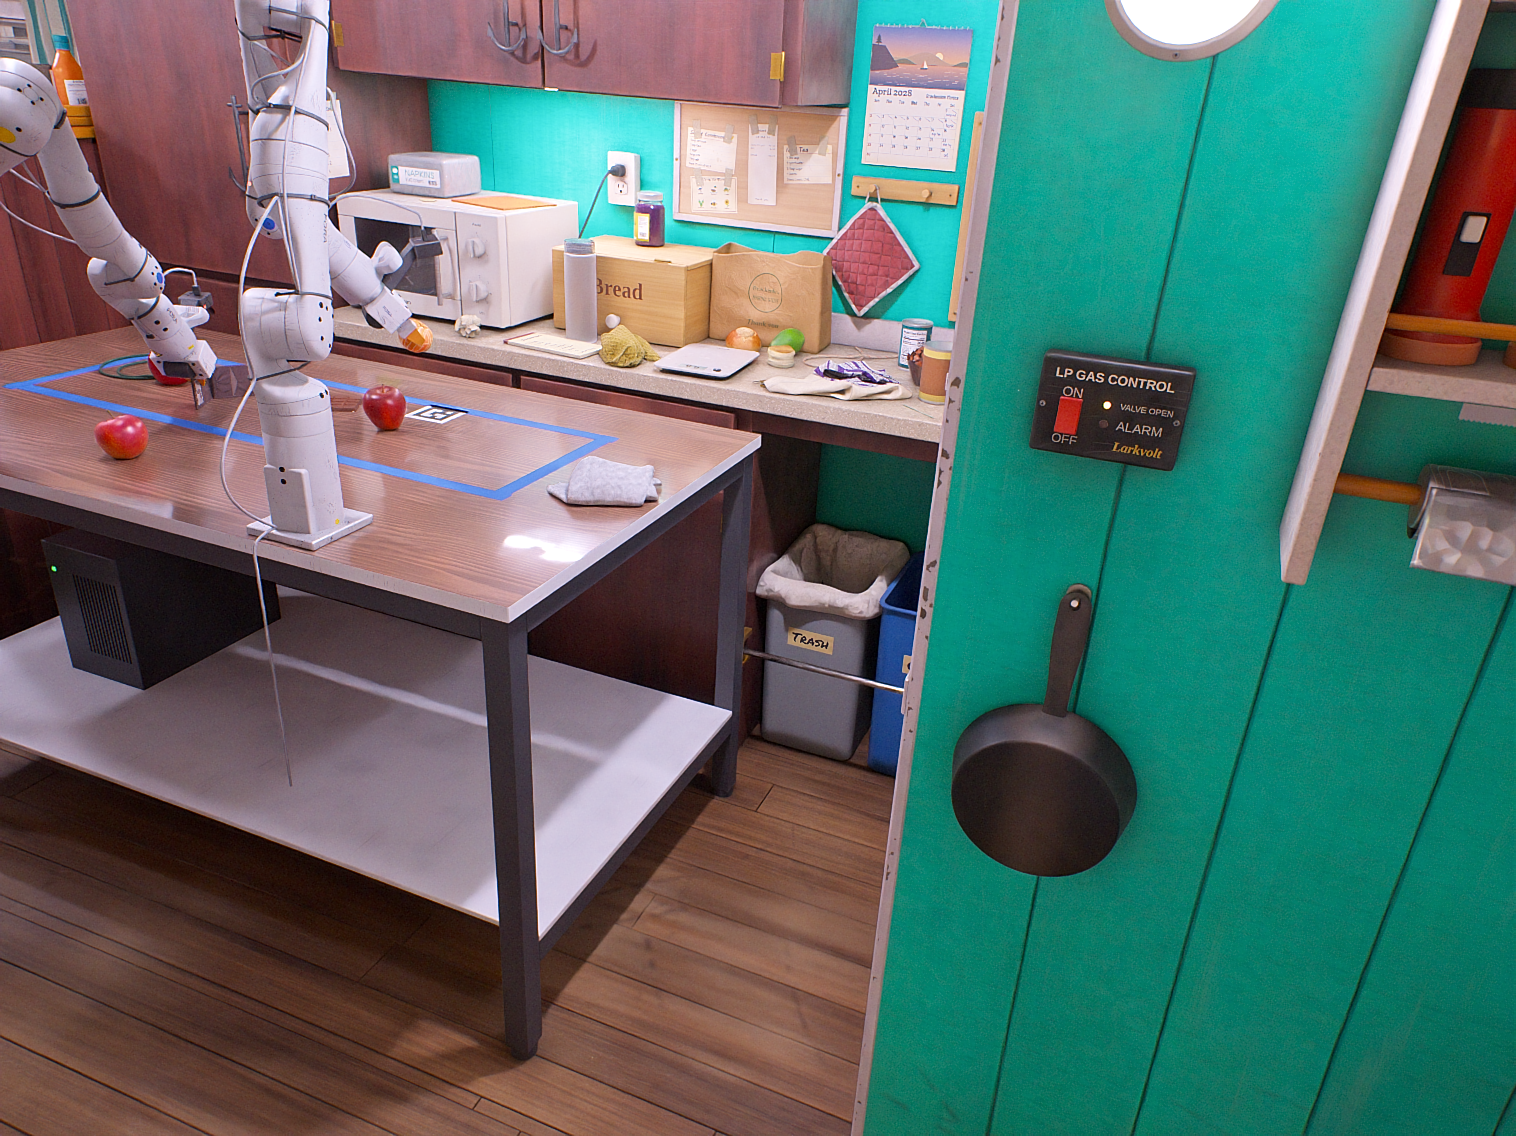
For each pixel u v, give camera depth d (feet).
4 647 7.942
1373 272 2.368
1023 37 2.785
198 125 8.115
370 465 6.059
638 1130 5.534
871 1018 4.275
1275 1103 3.708
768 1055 5.980
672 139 8.427
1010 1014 4.016
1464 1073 3.403
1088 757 3.304
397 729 7.250
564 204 8.561
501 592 4.751
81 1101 5.560
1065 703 3.371
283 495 5.030
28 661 7.789
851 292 8.142
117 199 8.695
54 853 7.152
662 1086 5.769
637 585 8.168
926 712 3.654
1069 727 3.364
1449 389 2.397
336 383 7.426
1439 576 2.890
